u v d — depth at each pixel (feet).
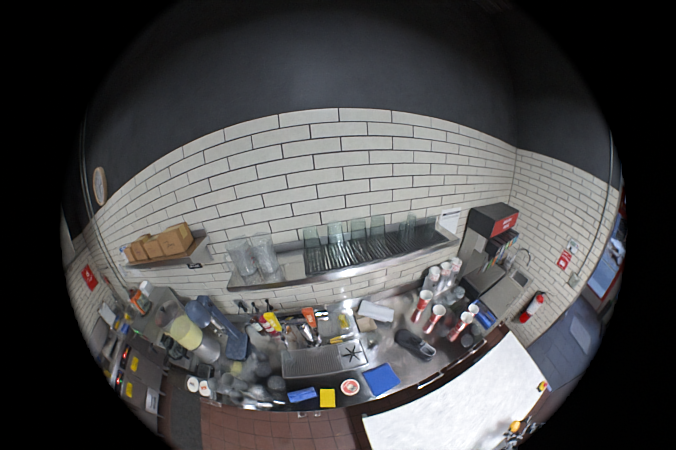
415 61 1.567
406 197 2.660
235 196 1.995
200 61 0.832
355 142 2.084
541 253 2.455
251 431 1.420
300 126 1.823
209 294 2.594
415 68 1.636
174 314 1.459
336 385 1.912
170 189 1.579
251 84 1.362
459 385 1.645
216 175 1.791
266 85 1.433
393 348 2.507
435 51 1.449
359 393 1.742
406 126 2.107
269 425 1.863
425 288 3.497
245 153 1.787
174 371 1.166
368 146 2.147
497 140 2.566
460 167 2.652
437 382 3.025
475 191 3.051
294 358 2.342
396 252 2.241
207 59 0.870
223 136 1.584
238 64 1.130
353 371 2.161
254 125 1.655
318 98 1.693
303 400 1.603
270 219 2.282
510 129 2.496
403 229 2.809
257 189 2.045
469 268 3.573
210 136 1.516
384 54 1.476
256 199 2.101
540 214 2.467
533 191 2.624
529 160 2.493
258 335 2.811
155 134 1.073
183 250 1.588
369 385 1.834
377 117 1.970
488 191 3.200
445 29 1.101
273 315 1.733
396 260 2.175
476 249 3.087
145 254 1.336
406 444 0.758
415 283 3.765
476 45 1.227
